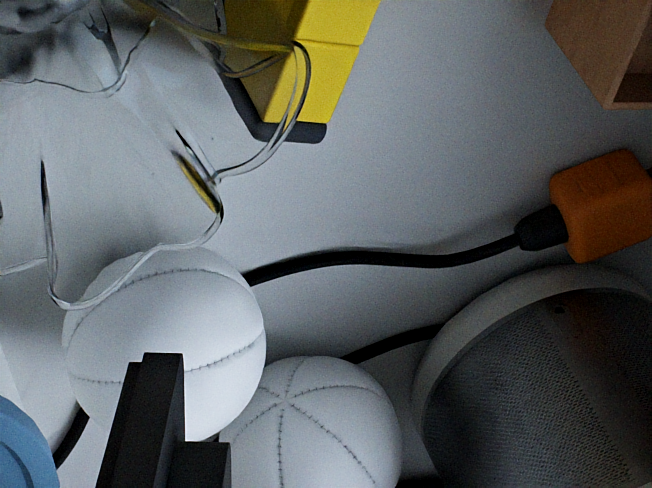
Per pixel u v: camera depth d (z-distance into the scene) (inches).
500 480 22.55
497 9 20.95
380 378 25.16
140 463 7.79
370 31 20.49
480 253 23.28
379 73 21.01
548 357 22.94
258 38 18.54
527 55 21.66
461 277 24.21
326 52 18.06
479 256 23.29
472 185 22.98
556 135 22.87
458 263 23.30
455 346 23.87
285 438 22.23
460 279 24.23
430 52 21.06
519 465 22.35
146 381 8.52
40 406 23.05
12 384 19.70
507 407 22.83
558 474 21.90
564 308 23.47
